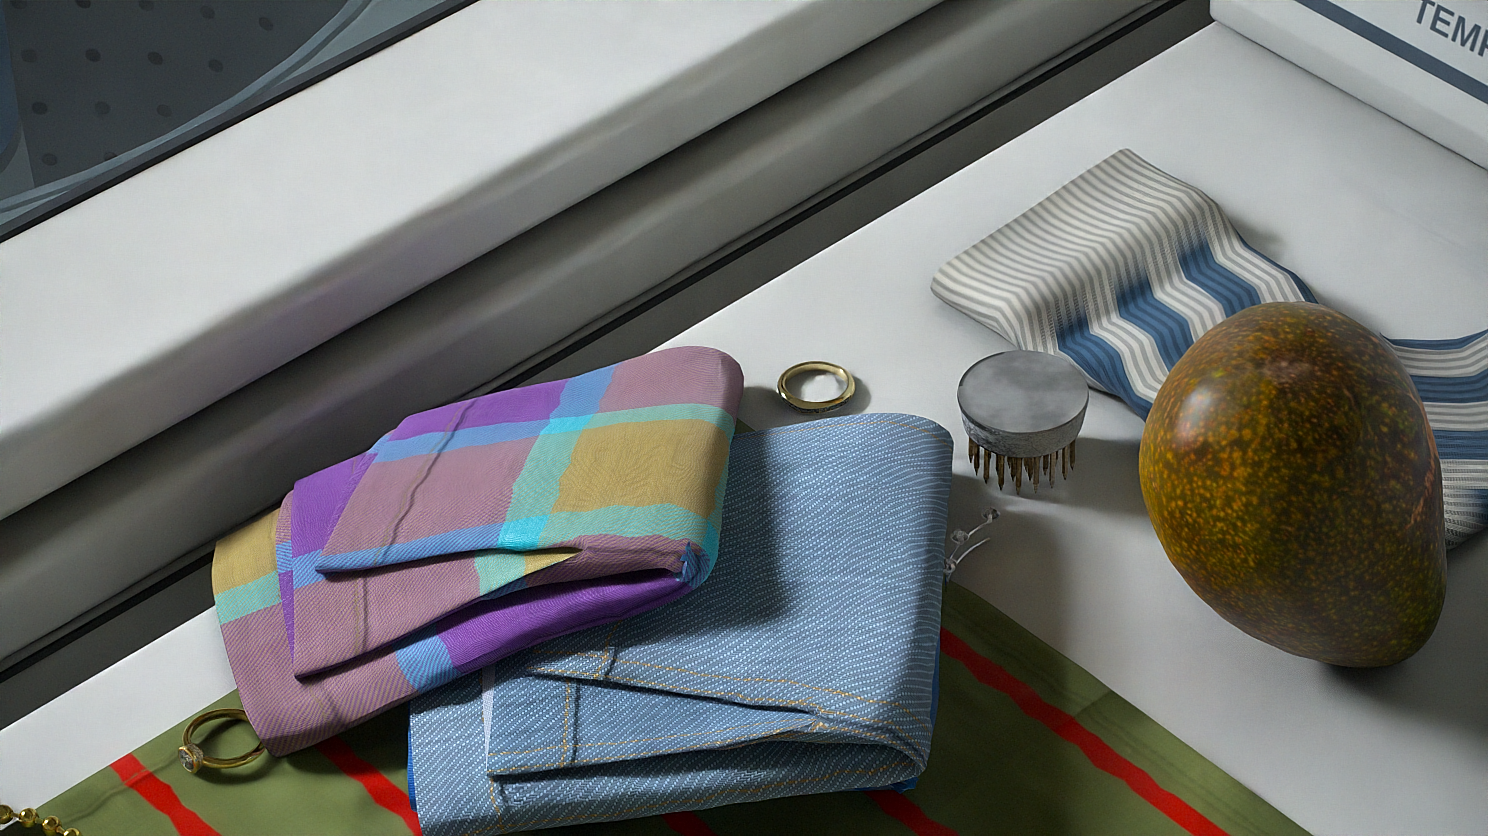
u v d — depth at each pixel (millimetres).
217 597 951
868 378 1014
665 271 1090
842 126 1115
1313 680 920
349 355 1029
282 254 1016
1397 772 895
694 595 914
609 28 1094
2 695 985
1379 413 873
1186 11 1211
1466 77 1069
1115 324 1017
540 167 1050
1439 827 881
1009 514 970
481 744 888
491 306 1047
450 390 1050
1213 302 1016
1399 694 915
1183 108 1105
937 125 1154
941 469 948
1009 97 1166
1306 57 1113
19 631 977
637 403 970
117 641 1005
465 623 909
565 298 1065
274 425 1010
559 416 972
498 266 1058
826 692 877
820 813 889
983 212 1070
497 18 1100
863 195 1139
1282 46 1119
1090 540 962
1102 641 933
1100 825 883
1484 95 1066
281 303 1005
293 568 946
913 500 933
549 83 1074
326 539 949
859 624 896
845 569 914
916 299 1040
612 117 1064
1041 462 986
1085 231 1042
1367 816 884
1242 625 904
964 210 1071
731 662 894
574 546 910
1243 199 1070
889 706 873
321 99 1072
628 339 1094
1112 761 899
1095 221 1046
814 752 874
